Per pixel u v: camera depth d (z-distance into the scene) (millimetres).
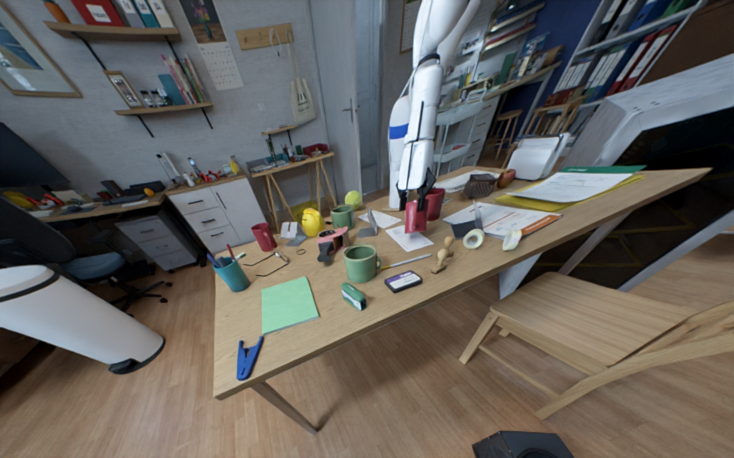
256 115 2453
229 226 2573
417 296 557
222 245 2679
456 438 942
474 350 1054
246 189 2407
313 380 1259
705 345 519
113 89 2075
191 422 1202
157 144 2319
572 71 2769
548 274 933
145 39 1962
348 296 568
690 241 966
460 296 1548
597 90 2664
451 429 969
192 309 1999
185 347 1646
